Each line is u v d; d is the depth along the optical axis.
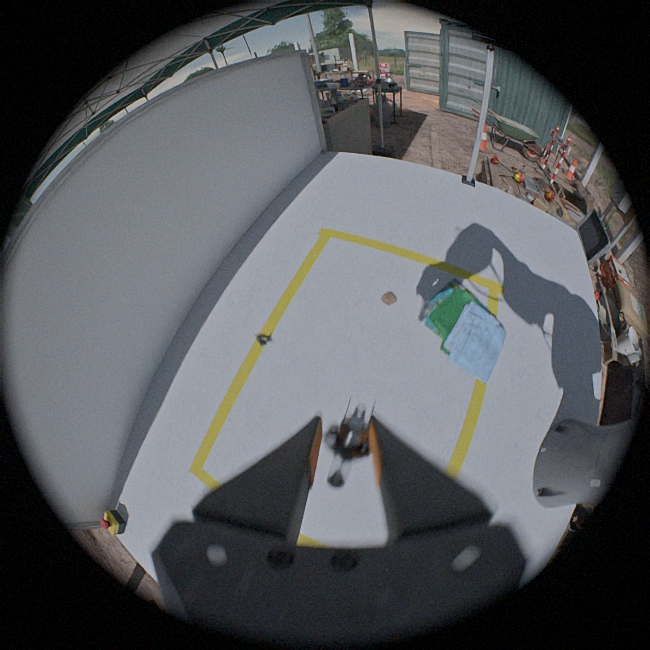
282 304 0.598
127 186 0.320
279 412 0.484
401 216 0.672
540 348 0.427
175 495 0.414
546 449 0.305
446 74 2.316
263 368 0.533
